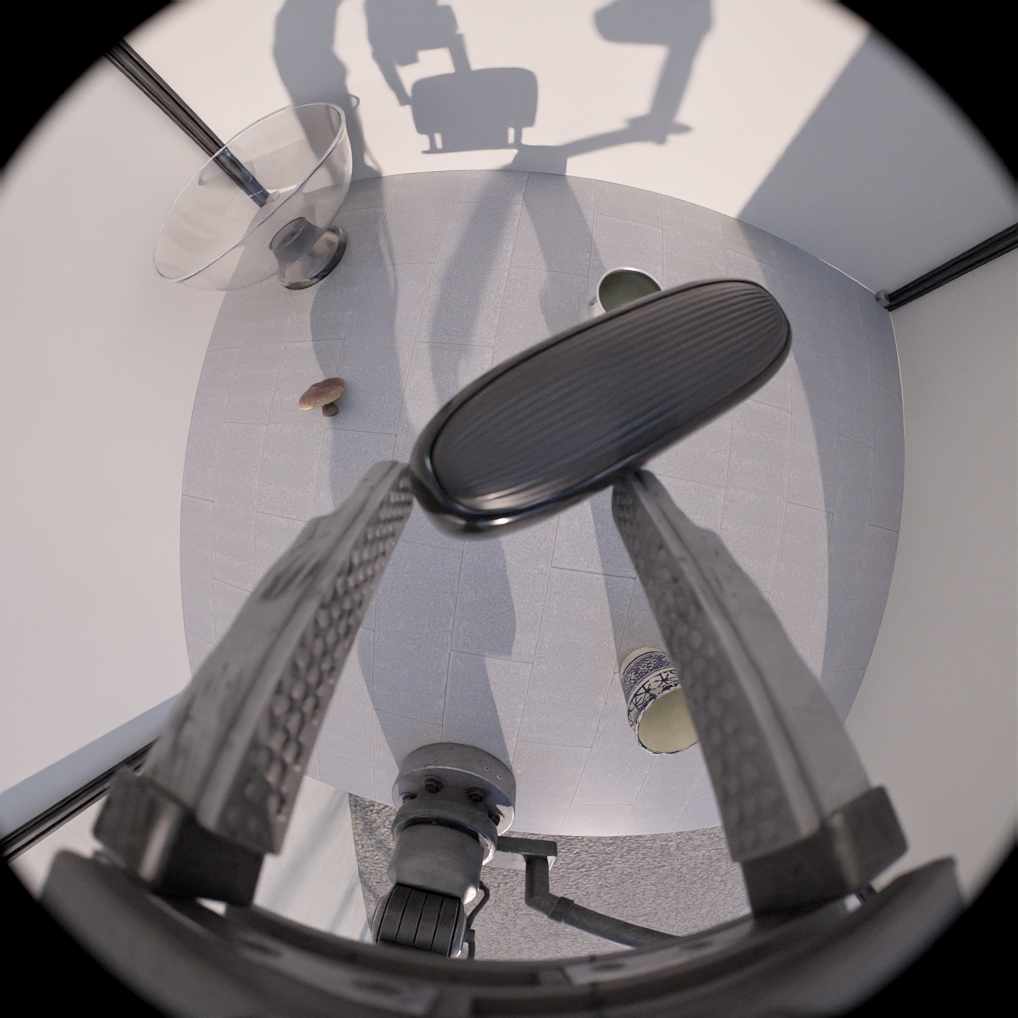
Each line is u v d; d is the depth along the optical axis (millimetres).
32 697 106
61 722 136
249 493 360
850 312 298
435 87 188
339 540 64
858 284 292
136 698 267
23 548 126
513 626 346
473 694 352
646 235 317
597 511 336
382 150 282
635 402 74
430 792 300
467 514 77
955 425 199
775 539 324
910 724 200
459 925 150
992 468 142
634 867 1256
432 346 339
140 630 294
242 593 367
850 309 297
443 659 352
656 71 135
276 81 132
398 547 350
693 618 53
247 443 358
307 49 103
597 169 297
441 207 331
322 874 948
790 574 324
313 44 99
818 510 318
